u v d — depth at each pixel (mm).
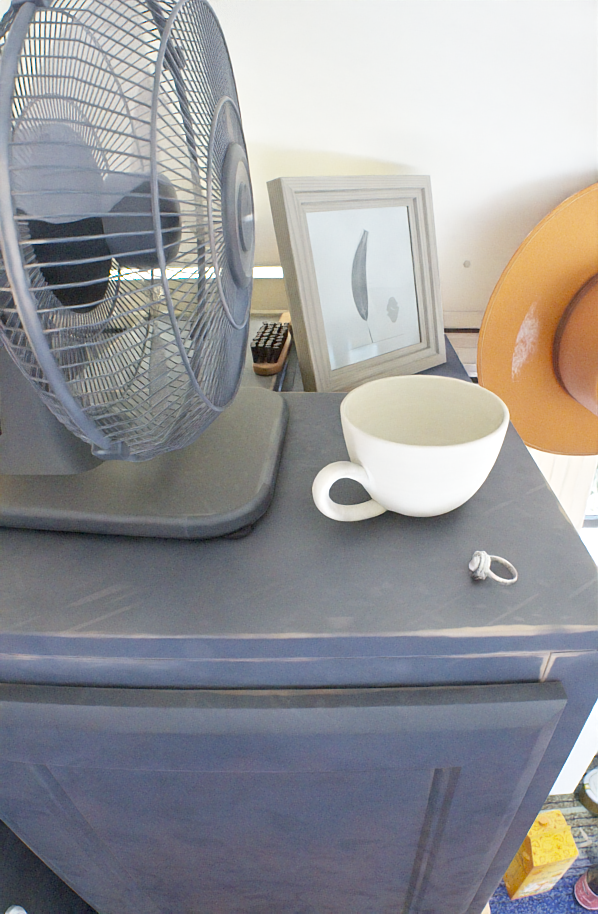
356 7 314
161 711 261
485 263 700
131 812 332
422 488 296
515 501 353
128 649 254
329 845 367
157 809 329
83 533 314
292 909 455
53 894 511
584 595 279
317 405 477
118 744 267
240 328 320
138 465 345
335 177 470
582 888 906
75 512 300
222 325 284
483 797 315
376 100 452
